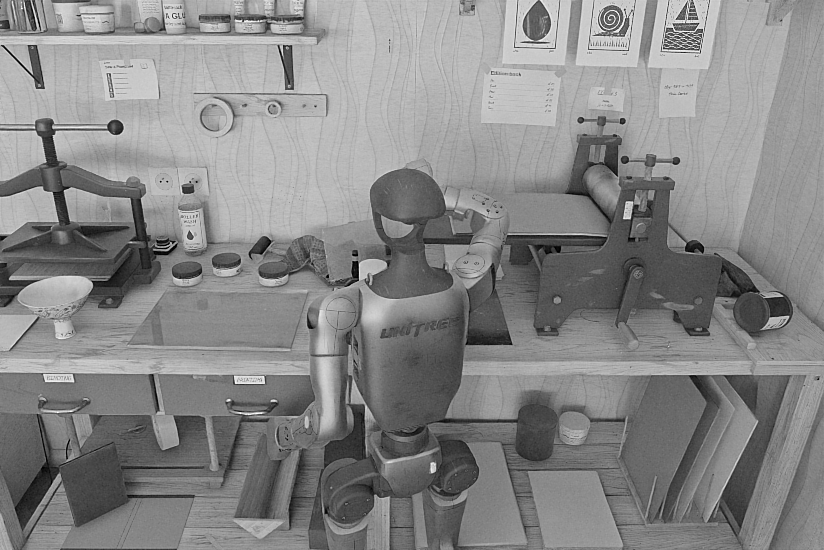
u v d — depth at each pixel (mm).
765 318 1495
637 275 1482
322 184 1950
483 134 1899
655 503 1865
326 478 1368
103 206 1959
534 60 1585
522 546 1802
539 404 2167
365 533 1429
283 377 1494
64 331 1495
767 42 1808
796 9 1754
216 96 1816
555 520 1875
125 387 1495
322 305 1127
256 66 1803
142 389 1499
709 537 1842
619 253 1495
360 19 1759
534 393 2285
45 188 1623
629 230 1473
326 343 1129
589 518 1883
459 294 1193
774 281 1869
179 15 1585
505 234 1352
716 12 1546
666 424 1877
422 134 1895
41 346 1469
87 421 2181
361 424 2157
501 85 1841
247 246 1992
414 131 1891
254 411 1483
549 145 1918
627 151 1931
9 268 1720
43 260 1606
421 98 1852
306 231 2011
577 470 2083
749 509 1779
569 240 1523
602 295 1540
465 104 1862
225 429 2156
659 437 1904
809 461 1693
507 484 1995
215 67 1800
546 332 1555
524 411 2133
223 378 1491
